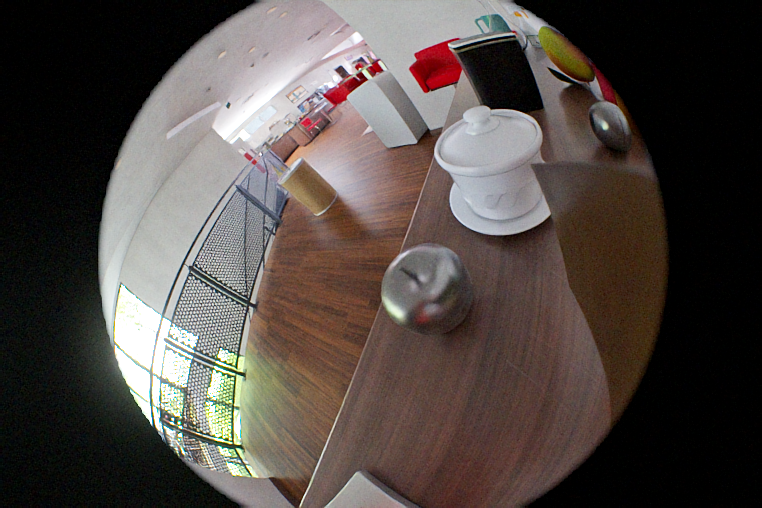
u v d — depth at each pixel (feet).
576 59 0.394
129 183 3.907
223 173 13.166
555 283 0.420
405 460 0.382
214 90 7.151
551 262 0.450
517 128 0.409
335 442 0.501
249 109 19.374
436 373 0.487
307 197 8.126
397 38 4.161
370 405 0.527
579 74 0.489
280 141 25.182
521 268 0.496
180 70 2.517
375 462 0.411
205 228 12.478
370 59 8.002
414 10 3.057
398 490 0.327
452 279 0.401
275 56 10.085
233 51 4.885
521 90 0.667
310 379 4.546
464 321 0.521
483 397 0.390
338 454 0.471
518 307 0.454
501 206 0.520
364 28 3.979
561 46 0.395
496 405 0.363
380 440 0.448
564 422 0.241
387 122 7.190
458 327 0.521
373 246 5.743
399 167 7.211
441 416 0.415
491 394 0.384
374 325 0.674
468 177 0.487
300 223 9.660
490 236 0.599
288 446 3.689
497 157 0.419
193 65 3.091
